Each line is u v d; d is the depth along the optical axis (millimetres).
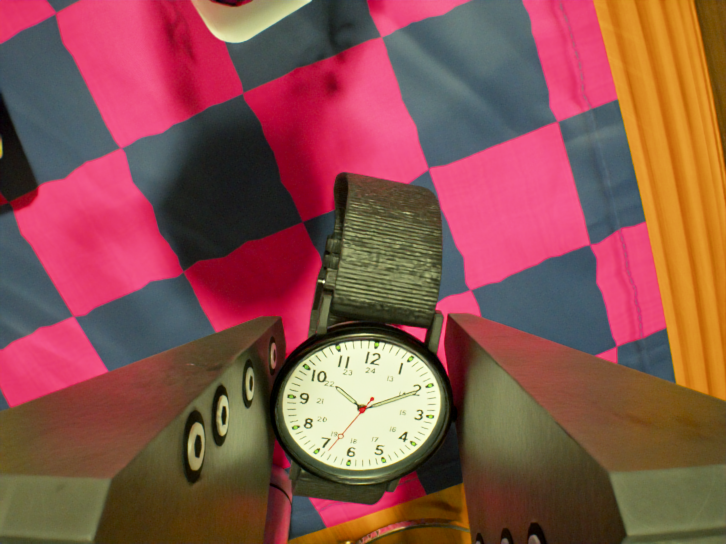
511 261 163
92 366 169
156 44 138
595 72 145
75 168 148
